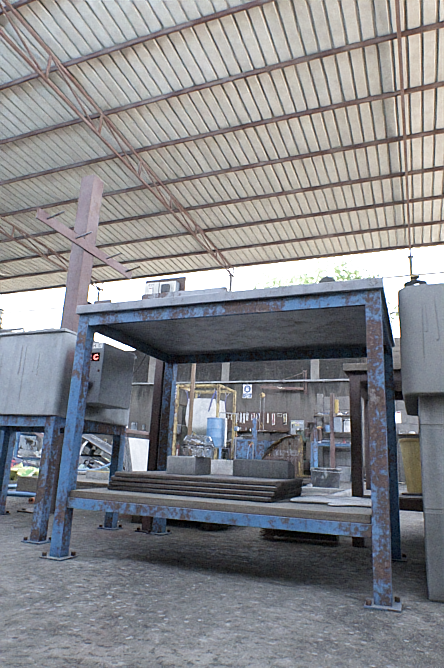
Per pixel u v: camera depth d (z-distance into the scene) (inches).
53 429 67.74
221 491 55.01
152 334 71.82
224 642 32.09
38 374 70.81
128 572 50.37
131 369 79.14
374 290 49.38
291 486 60.23
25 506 104.32
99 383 71.04
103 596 41.25
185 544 68.72
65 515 56.09
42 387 69.86
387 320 59.63
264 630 34.77
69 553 58.25
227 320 62.85
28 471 185.03
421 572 56.28
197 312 56.65
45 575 47.14
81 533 73.40
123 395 76.51
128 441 164.70
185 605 39.95
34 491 130.95
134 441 168.06
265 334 68.85
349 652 31.16
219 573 52.00
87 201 113.76
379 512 43.63
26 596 39.88
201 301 56.32
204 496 55.51
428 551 45.00
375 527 43.41
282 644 32.16
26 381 71.32
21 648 29.16
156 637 32.39
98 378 71.35
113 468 81.94
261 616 37.96
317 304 51.35
